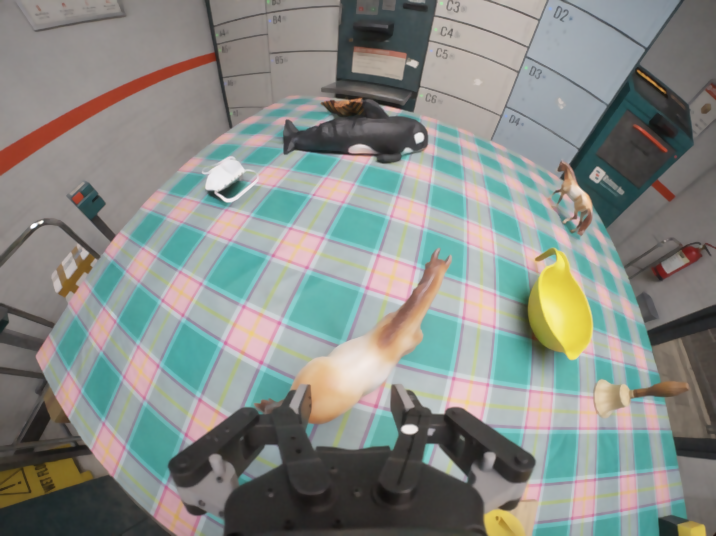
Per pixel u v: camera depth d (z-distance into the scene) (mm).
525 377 264
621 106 467
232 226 384
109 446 141
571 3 299
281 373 261
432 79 901
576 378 254
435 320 316
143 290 293
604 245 486
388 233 398
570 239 464
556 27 401
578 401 229
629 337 294
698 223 544
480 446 63
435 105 1026
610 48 333
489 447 59
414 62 852
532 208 508
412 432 74
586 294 361
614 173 718
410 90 1004
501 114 909
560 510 129
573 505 128
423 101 1033
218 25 786
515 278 368
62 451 307
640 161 566
